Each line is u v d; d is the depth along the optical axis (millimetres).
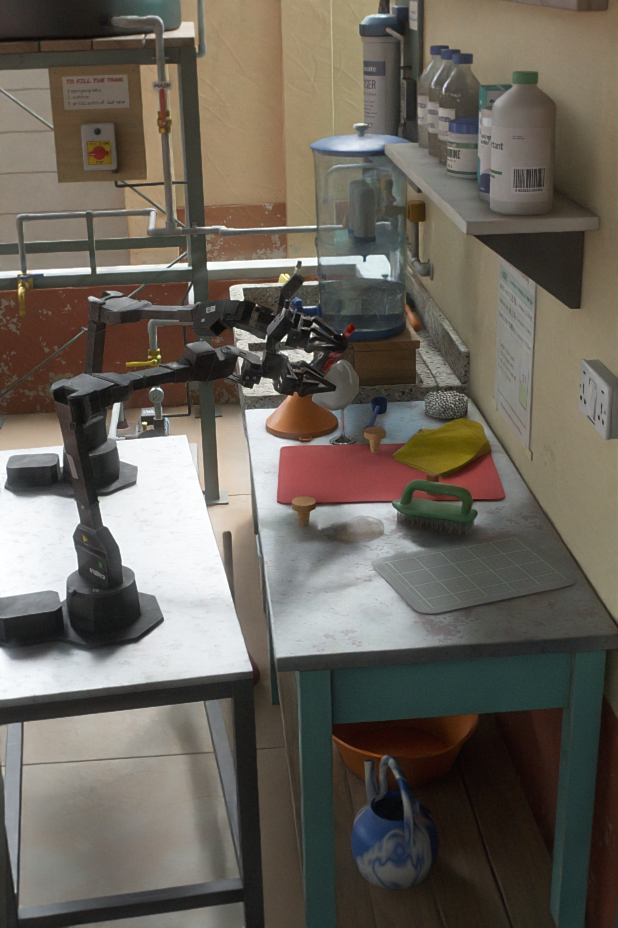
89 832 2788
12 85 6915
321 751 2023
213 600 2378
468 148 2311
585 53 2018
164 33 4089
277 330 2351
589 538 2151
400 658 1967
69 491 2855
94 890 2612
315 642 1987
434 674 2006
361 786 2594
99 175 4017
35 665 2173
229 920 2523
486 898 2276
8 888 2211
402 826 2276
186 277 4517
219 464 4787
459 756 2683
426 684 2011
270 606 2100
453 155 2335
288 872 2653
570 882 2167
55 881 2640
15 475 2881
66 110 3935
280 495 2515
